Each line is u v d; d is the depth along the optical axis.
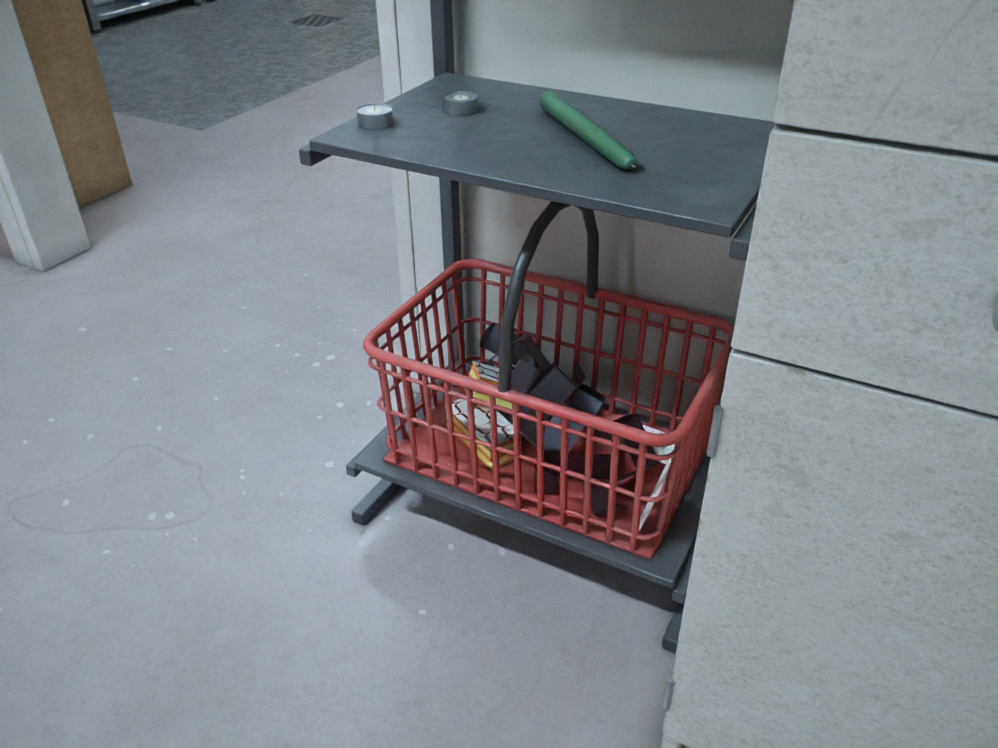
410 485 1.097
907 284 0.500
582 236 1.149
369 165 2.304
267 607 1.085
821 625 0.669
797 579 0.657
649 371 1.212
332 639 1.044
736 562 0.677
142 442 1.354
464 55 1.093
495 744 0.930
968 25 0.421
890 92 0.452
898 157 0.467
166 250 1.898
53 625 1.065
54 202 1.795
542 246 1.188
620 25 0.979
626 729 0.944
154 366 1.527
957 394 0.520
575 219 1.140
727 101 0.966
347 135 0.886
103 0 3.604
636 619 1.066
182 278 1.793
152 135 2.499
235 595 1.101
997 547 0.561
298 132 2.517
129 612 1.080
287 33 3.466
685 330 1.088
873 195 0.483
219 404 1.434
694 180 0.784
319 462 1.312
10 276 1.802
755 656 0.723
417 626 1.059
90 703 0.976
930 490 0.563
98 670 1.011
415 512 1.222
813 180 0.494
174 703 0.975
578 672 1.004
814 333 0.544
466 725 0.949
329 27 3.545
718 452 0.629
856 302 0.520
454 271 1.175
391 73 1.145
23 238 1.789
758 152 0.840
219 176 2.245
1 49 1.615
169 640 1.045
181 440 1.357
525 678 0.997
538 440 0.957
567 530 1.026
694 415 0.904
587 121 0.859
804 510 0.620
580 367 1.185
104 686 0.994
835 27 0.449
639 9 0.959
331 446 1.343
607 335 1.215
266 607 1.085
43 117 1.724
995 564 0.569
